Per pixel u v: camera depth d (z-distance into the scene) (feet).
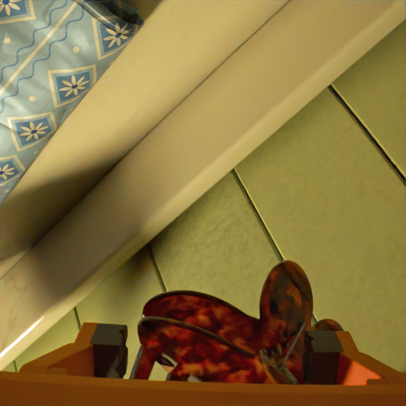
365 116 1.212
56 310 1.527
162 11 1.242
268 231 1.279
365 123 1.207
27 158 1.329
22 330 1.567
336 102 1.270
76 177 1.530
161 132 1.466
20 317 1.592
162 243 1.466
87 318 1.551
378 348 1.029
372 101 1.213
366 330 1.055
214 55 1.391
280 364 0.659
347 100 1.255
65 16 1.103
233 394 0.429
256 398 0.425
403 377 0.503
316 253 1.178
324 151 1.248
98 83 1.326
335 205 1.187
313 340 0.580
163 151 1.437
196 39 1.335
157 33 1.282
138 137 1.505
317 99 1.306
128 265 1.517
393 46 1.223
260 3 1.321
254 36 1.370
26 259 1.664
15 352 1.615
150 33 1.275
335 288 1.125
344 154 1.213
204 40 1.345
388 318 1.037
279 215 1.267
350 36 1.188
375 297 1.066
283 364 0.645
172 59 1.354
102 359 0.560
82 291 1.504
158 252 1.465
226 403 0.417
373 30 1.174
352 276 1.110
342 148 1.221
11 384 0.425
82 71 1.168
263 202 1.306
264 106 1.275
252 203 1.341
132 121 1.455
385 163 1.145
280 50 1.301
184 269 1.391
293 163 1.290
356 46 1.192
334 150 1.232
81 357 0.540
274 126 1.291
